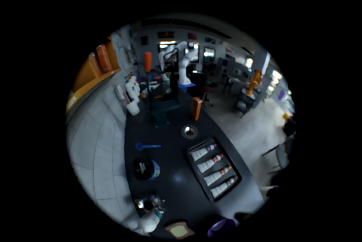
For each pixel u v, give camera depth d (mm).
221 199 179
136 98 608
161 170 296
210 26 1076
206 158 319
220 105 2033
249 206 116
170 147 368
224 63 3332
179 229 105
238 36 1070
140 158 242
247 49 2023
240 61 3950
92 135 151
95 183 84
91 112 161
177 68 2482
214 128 428
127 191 200
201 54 3131
